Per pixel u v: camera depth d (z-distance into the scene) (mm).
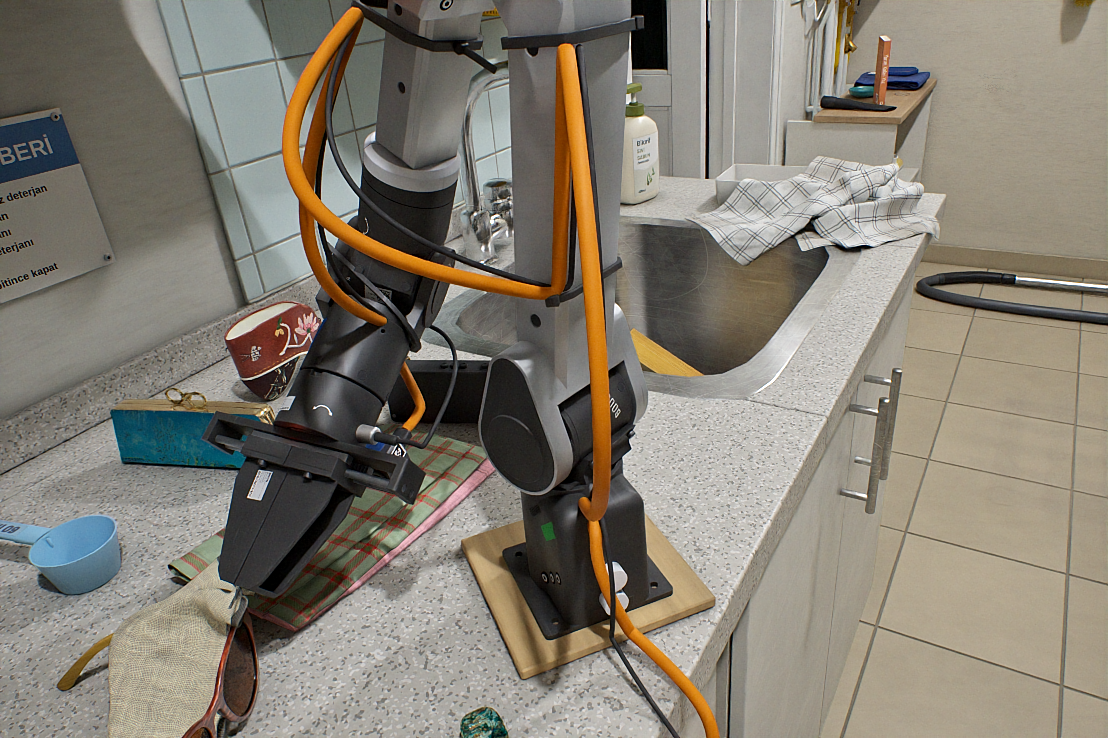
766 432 681
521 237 405
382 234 481
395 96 429
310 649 505
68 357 771
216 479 688
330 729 450
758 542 559
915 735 1399
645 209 1285
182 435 688
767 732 875
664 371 985
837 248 1052
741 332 1196
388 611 529
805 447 657
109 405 799
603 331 296
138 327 827
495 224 1118
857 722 1432
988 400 2341
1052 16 2744
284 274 968
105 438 768
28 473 722
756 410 714
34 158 709
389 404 738
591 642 480
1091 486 1956
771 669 827
